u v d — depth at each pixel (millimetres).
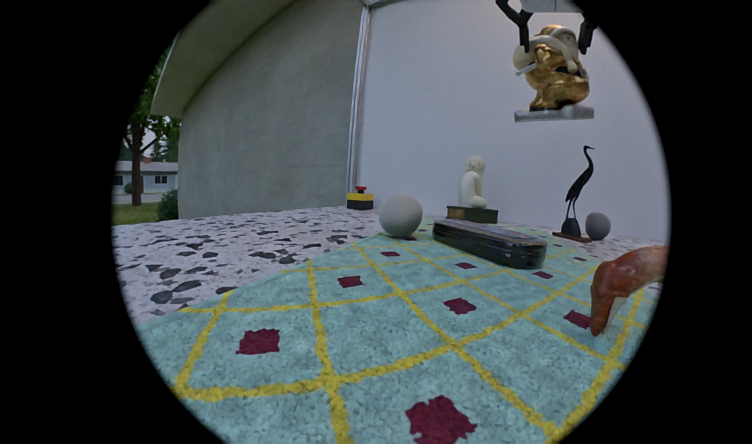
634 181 390
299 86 1078
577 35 402
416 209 282
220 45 1425
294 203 1149
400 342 88
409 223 277
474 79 582
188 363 52
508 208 581
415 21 642
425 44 639
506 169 573
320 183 1037
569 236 357
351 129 779
